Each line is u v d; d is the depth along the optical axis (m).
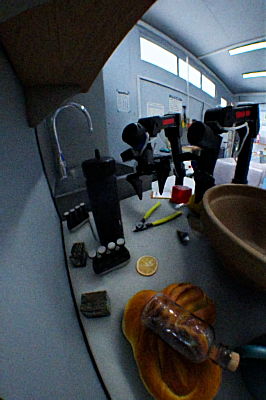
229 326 0.121
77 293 0.183
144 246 0.287
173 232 0.324
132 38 1.242
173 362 0.077
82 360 0.086
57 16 0.063
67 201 0.395
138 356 0.090
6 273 0.056
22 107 0.171
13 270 0.066
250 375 0.054
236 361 0.052
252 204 0.264
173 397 0.052
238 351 0.066
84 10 0.065
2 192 0.081
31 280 0.085
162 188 0.367
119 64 1.325
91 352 0.108
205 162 0.326
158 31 1.338
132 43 1.277
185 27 1.257
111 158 0.216
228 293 0.166
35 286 0.087
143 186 0.590
